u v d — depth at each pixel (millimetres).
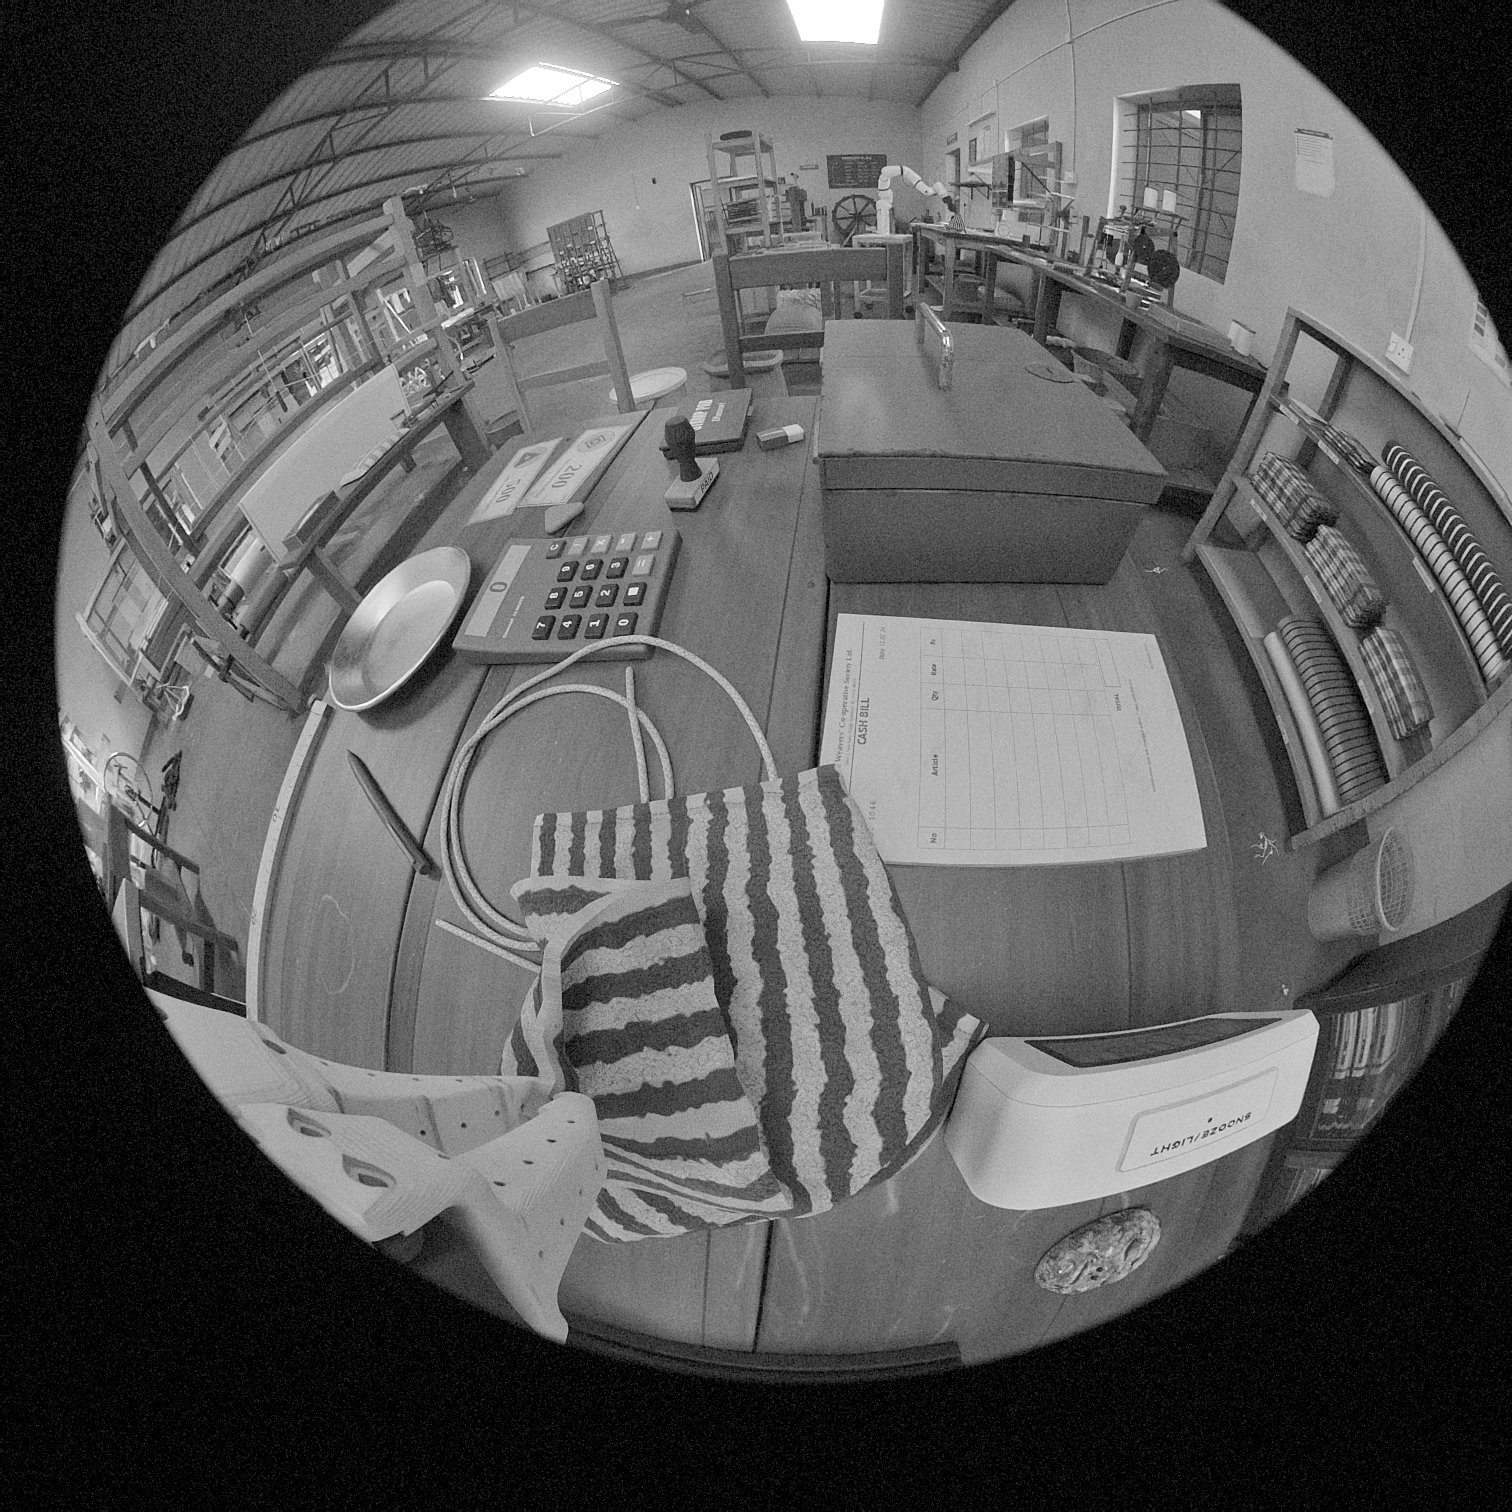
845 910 140
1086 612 240
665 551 283
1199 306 1119
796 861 158
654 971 95
